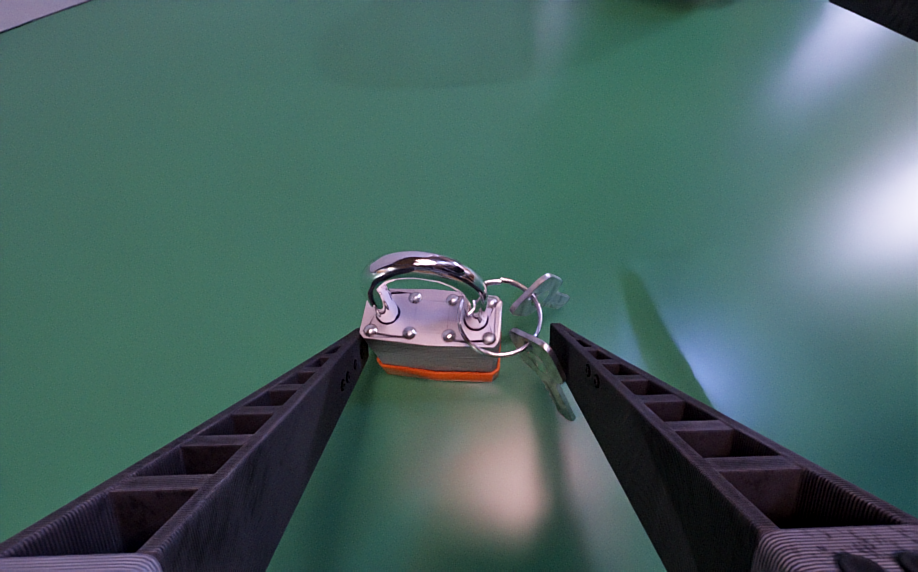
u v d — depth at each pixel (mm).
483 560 133
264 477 66
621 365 99
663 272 187
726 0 311
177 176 231
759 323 172
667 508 64
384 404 160
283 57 291
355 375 125
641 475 73
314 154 237
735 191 211
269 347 174
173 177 231
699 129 236
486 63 278
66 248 206
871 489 139
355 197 218
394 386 164
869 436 148
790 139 230
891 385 157
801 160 221
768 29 288
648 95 254
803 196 208
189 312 185
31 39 316
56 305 189
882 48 272
